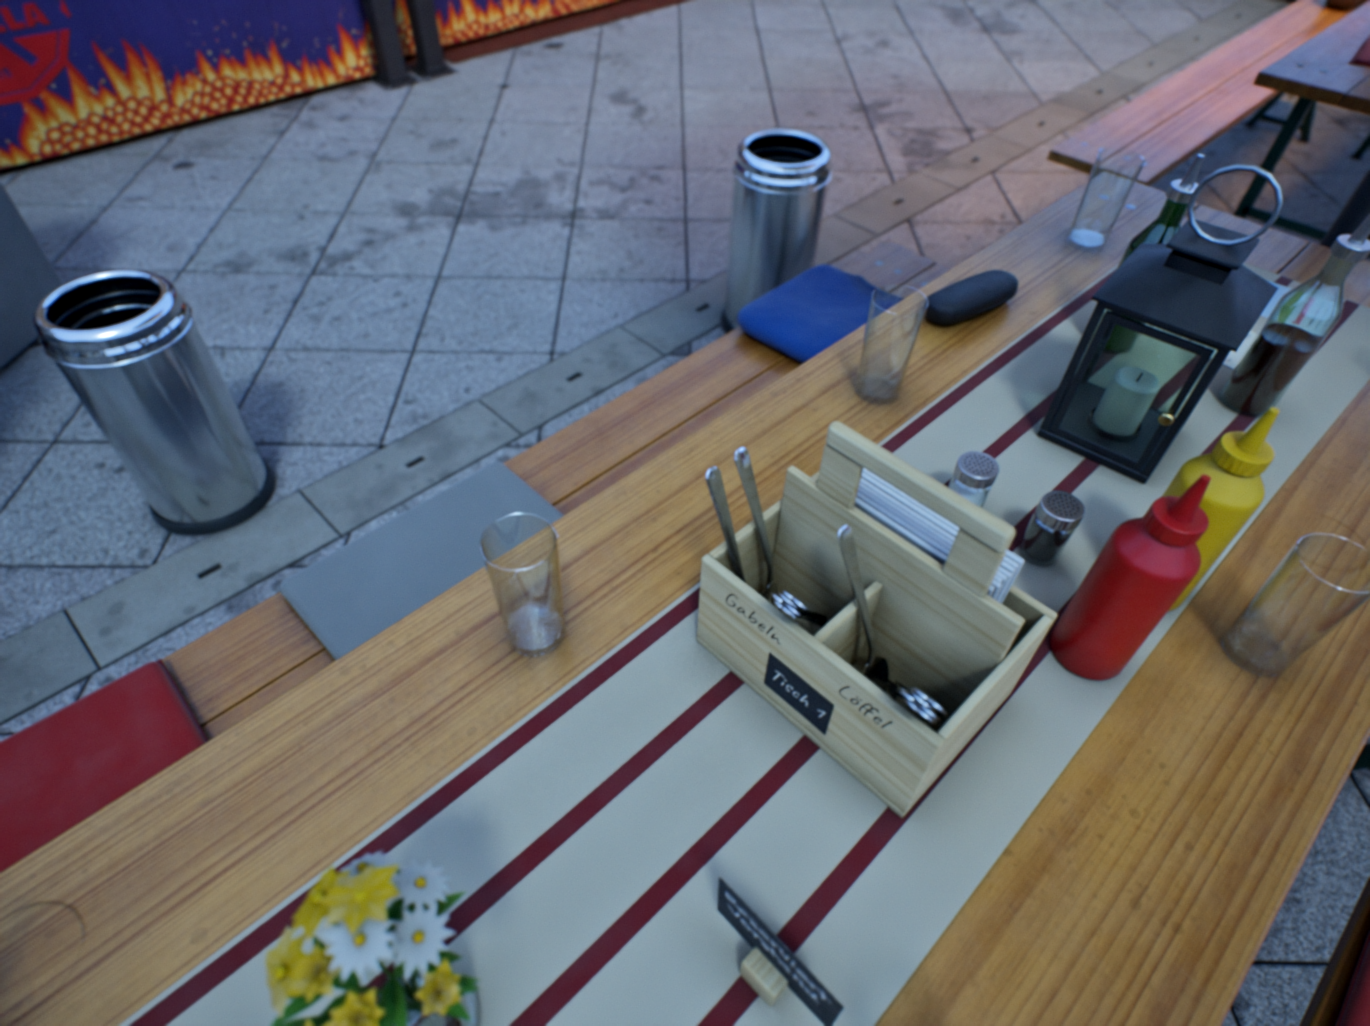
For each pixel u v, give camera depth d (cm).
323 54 350.6
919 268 183.4
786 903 63.3
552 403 223.1
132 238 275.0
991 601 61.4
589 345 241.3
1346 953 90.0
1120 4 465.7
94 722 101.6
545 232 285.0
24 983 59.2
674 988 59.3
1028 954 61.6
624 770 70.3
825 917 62.7
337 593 115.5
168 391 164.0
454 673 76.6
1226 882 65.5
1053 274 126.5
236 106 338.2
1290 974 132.3
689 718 73.8
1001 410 103.9
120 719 101.9
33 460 203.9
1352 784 154.1
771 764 71.0
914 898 63.8
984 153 334.6
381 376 229.3
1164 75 394.3
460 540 122.6
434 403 221.9
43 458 204.4
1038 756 72.1
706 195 306.0
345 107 351.1
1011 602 69.0
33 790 95.8
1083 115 361.6
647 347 241.3
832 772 70.6
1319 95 179.7
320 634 111.5
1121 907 64.0
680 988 59.3
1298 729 74.8
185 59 318.0
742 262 227.0
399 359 234.8
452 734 72.5
